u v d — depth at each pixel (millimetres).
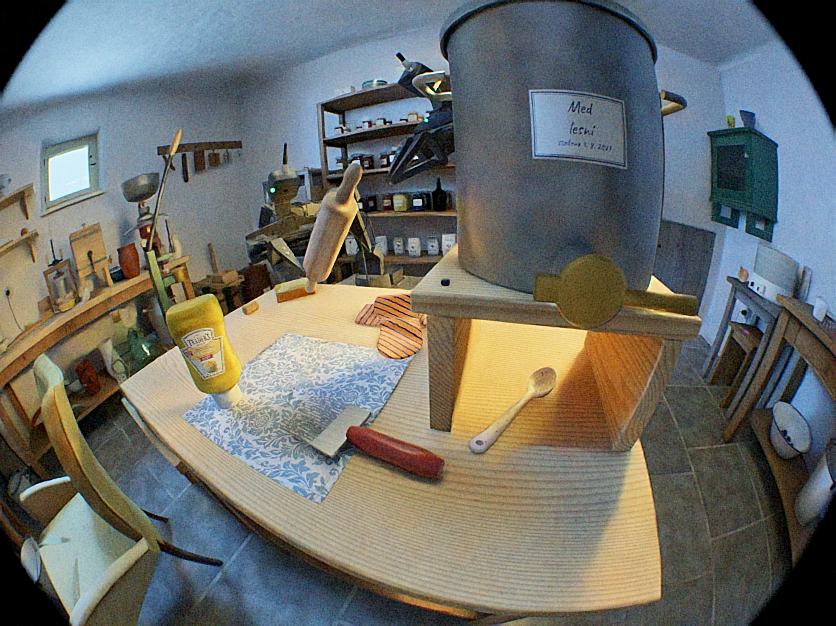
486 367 375
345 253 2346
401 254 2147
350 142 2004
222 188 2285
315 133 2104
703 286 1460
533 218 176
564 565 131
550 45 113
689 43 564
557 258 171
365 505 204
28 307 610
